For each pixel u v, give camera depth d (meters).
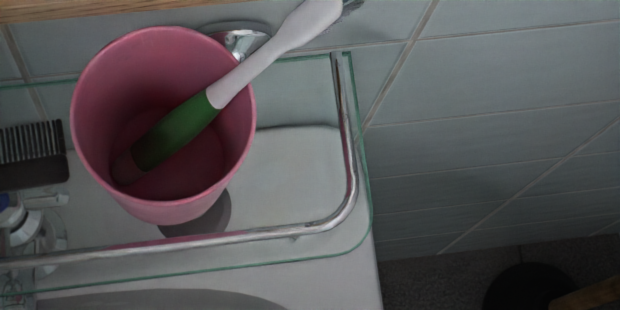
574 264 1.666
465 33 0.684
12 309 0.676
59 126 0.608
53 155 0.603
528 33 0.700
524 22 0.679
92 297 0.796
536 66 0.773
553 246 1.671
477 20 0.664
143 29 0.526
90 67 0.520
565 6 0.660
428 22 0.655
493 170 1.103
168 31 0.530
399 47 0.693
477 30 0.681
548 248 1.669
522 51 0.735
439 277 1.643
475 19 0.661
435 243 1.537
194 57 0.551
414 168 1.044
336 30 0.647
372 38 0.670
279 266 0.796
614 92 0.871
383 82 0.761
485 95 0.829
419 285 1.637
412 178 1.088
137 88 0.582
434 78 0.768
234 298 0.812
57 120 0.608
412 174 1.069
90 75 0.525
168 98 0.605
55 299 0.786
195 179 0.606
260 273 0.794
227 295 0.805
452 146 0.977
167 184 0.603
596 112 0.926
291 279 0.795
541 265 1.629
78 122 0.522
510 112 0.888
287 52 0.674
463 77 0.775
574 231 1.608
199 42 0.534
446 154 1.005
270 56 0.496
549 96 0.856
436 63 0.735
